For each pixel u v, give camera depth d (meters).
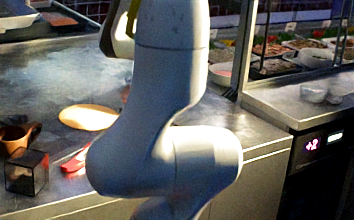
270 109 1.629
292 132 1.590
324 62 2.184
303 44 2.562
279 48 2.472
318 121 1.595
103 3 3.955
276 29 2.791
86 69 1.914
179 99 0.748
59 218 1.142
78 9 3.849
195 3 0.721
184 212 0.823
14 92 1.658
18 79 1.766
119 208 1.238
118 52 1.165
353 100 1.742
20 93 1.655
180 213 0.825
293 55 2.336
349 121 1.745
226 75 1.981
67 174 1.231
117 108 1.615
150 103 0.750
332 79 1.928
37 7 2.528
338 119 1.696
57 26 2.222
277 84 1.818
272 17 5.103
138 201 1.267
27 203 1.101
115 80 1.836
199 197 0.815
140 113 0.757
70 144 1.372
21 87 1.702
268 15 1.624
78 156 1.282
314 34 2.876
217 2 1.751
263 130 1.561
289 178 1.733
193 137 0.808
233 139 0.833
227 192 1.458
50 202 1.116
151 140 0.754
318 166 1.816
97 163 0.761
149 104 0.750
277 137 1.525
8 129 1.307
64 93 1.687
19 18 1.506
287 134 1.550
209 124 1.567
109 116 1.550
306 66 2.243
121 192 0.774
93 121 1.509
